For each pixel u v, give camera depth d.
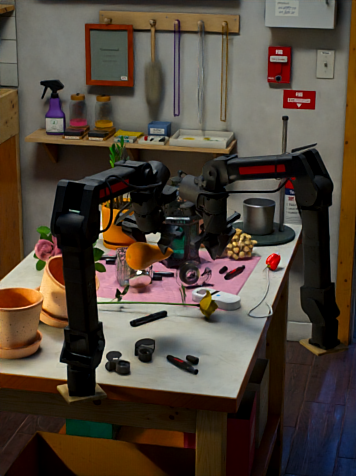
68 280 2.211
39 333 2.533
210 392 2.315
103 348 2.282
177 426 2.414
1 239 4.641
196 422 2.372
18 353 2.463
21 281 2.951
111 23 4.501
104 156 4.707
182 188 2.617
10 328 2.441
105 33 4.496
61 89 4.658
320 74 4.381
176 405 2.329
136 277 2.851
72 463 2.964
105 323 2.673
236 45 4.428
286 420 4.058
